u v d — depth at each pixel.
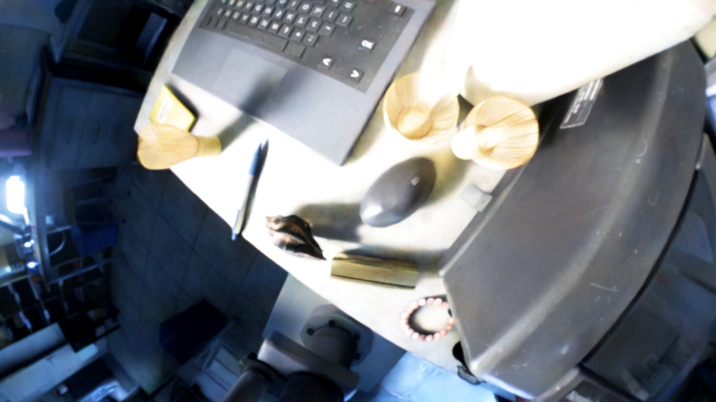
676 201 0.064
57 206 1.100
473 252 0.191
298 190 0.290
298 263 0.304
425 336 0.279
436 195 0.259
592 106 0.123
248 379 0.319
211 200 0.321
